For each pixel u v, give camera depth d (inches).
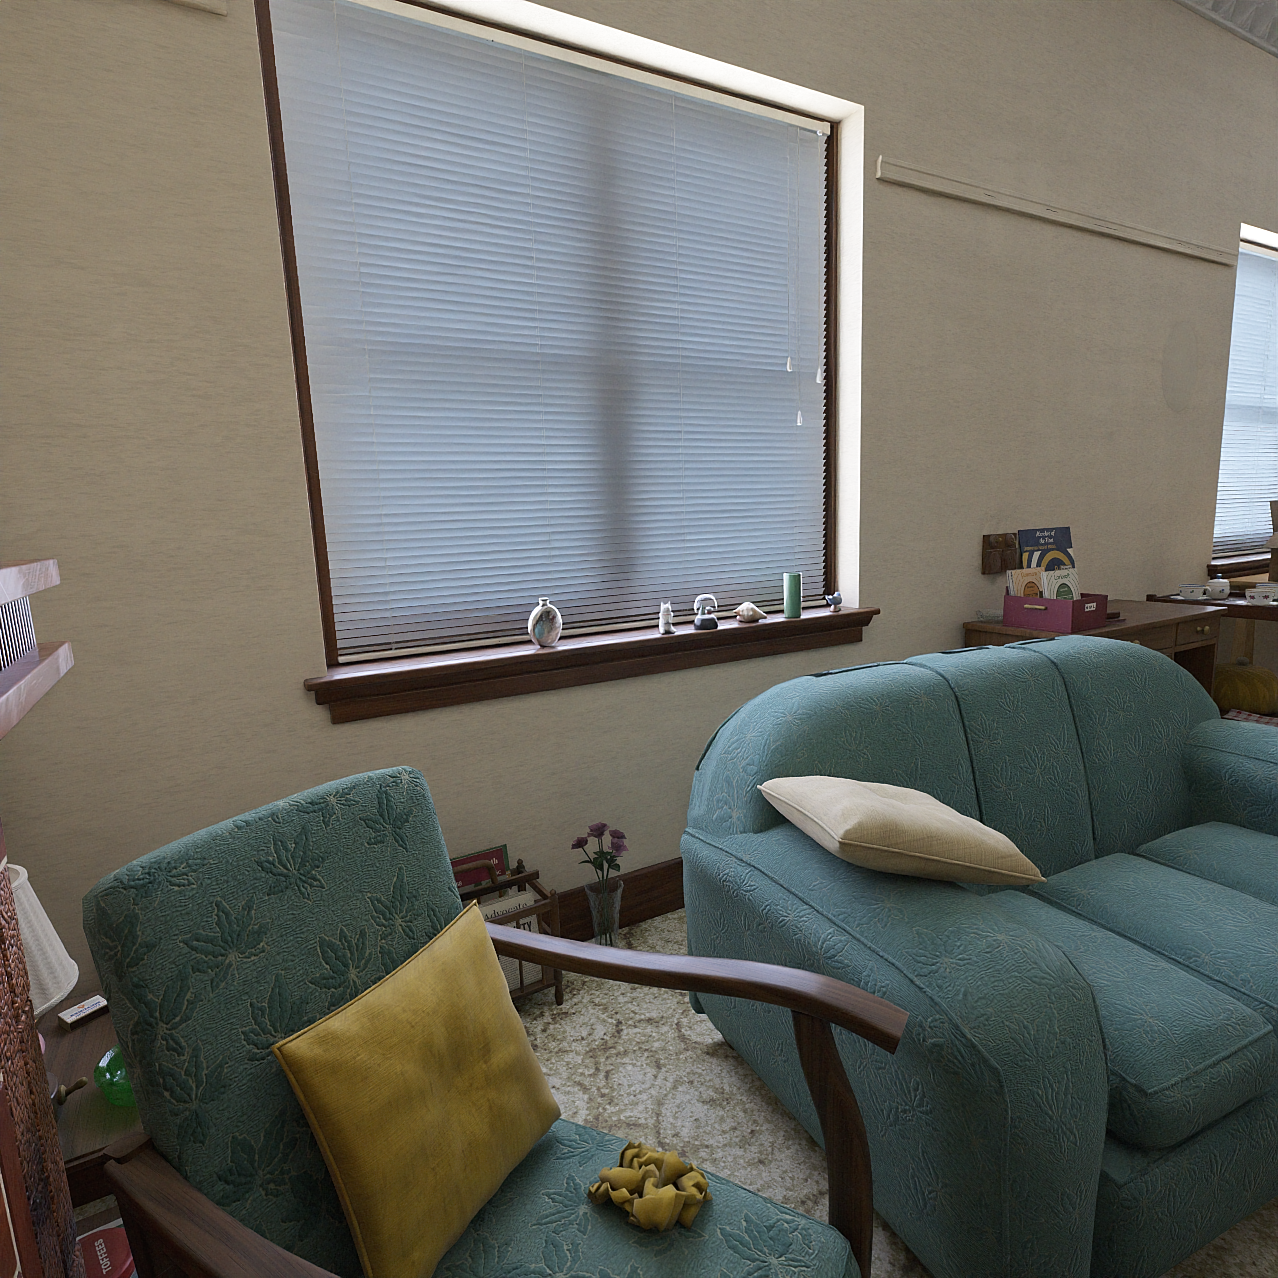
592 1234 33.15
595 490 81.36
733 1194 35.24
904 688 61.71
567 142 74.78
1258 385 147.83
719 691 87.09
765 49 79.33
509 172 72.18
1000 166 98.71
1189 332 125.51
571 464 79.48
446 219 70.10
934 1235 39.35
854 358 92.09
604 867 82.44
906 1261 45.73
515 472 76.59
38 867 57.45
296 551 63.43
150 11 54.25
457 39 68.58
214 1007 30.41
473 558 75.72
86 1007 42.73
